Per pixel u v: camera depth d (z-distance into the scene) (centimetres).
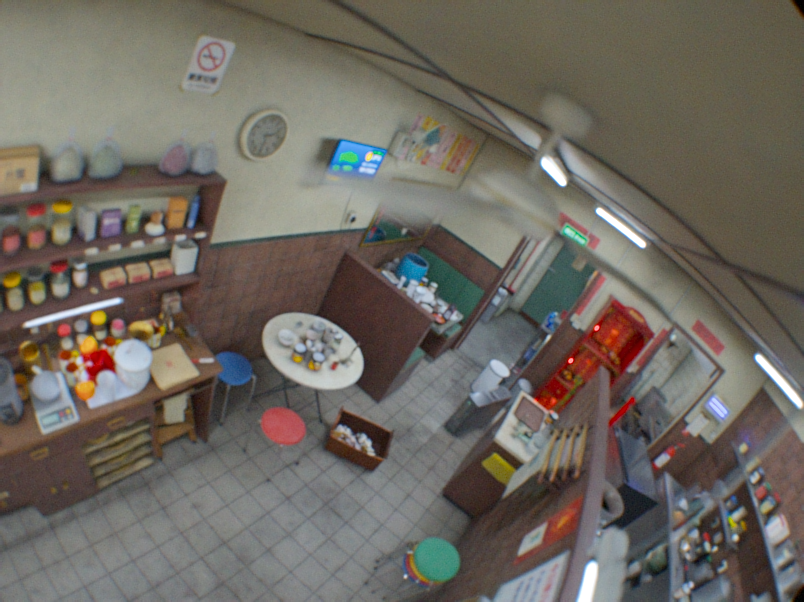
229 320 256.6
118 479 159.2
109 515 142.5
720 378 305.8
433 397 392.7
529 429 270.4
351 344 280.8
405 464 298.9
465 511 275.2
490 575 148.1
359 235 332.4
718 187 41.6
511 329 642.8
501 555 160.2
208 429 237.0
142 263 155.8
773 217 30.4
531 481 189.0
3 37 40.0
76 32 64.6
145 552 139.0
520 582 115.5
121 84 96.5
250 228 218.5
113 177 110.3
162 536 154.2
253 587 157.7
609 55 30.7
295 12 95.2
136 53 92.4
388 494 264.9
